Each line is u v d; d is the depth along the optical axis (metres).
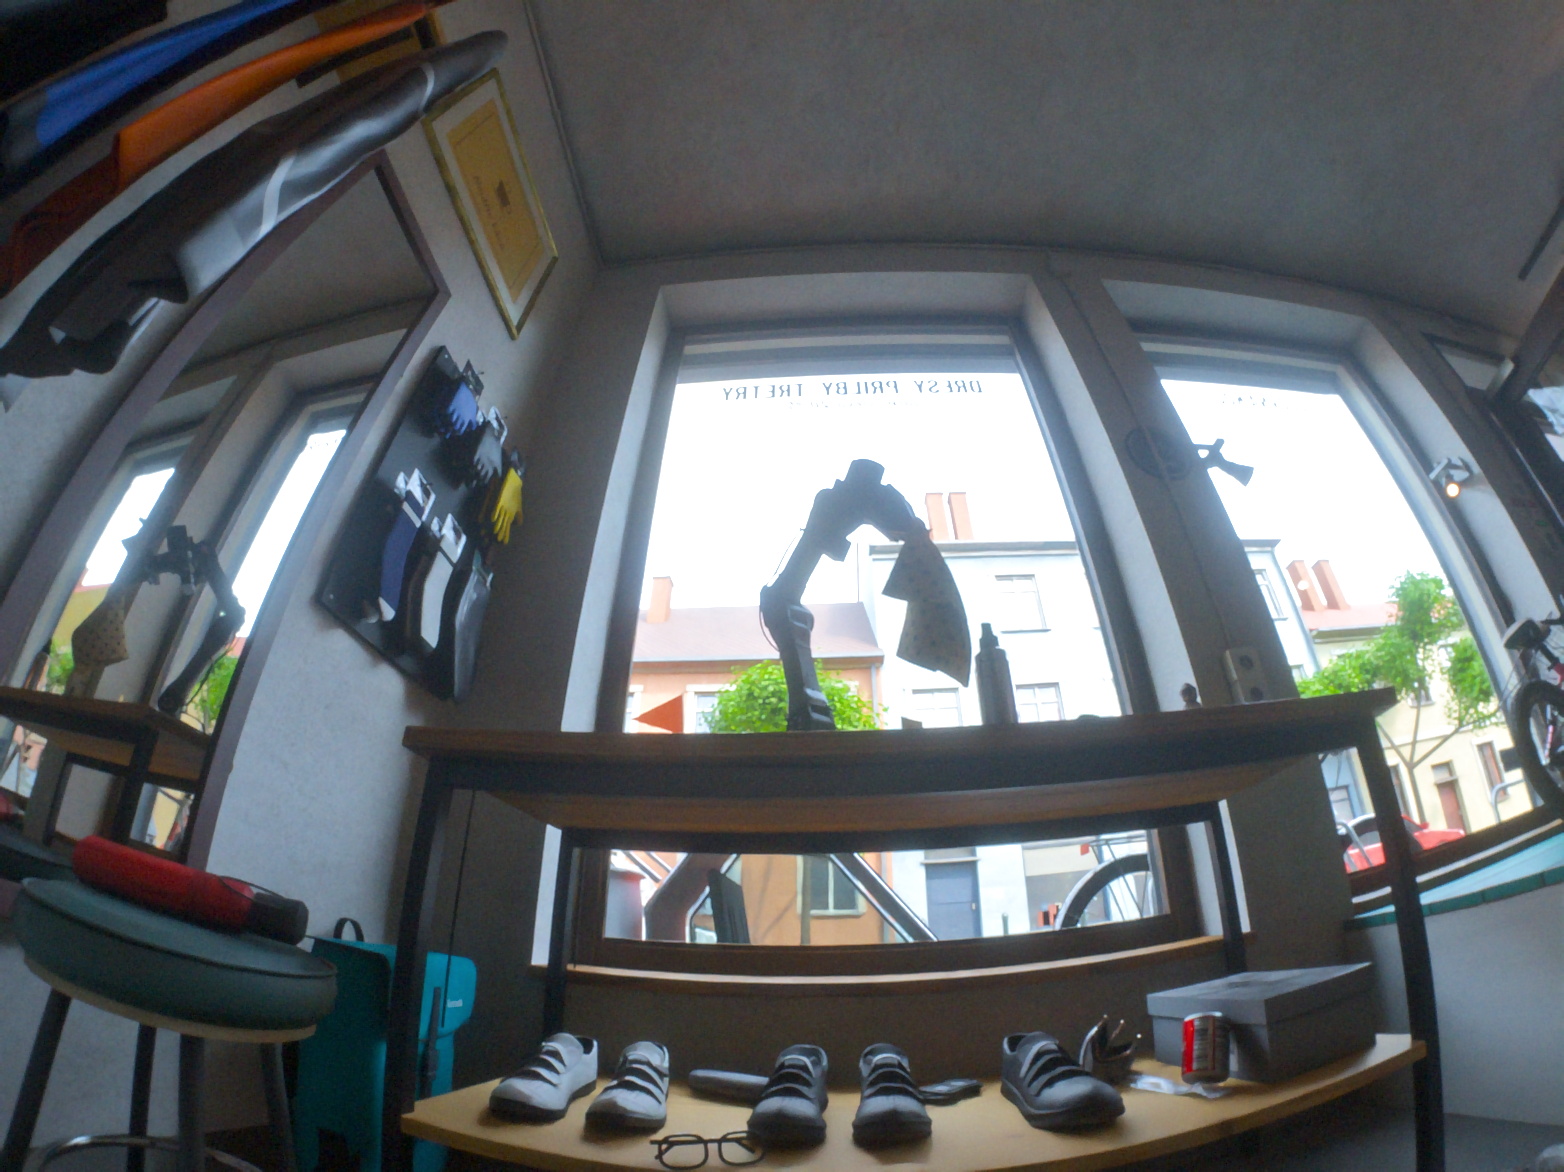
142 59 0.195
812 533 1.253
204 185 0.428
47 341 0.279
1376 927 0.836
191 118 0.253
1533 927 0.475
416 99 0.408
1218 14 1.319
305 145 0.288
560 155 1.891
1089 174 1.974
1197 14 1.342
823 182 2.098
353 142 0.339
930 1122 0.601
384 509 1.115
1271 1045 0.539
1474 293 1.948
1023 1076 0.671
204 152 0.561
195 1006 0.278
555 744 0.719
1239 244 2.116
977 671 0.790
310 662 0.918
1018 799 0.928
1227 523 1.497
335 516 0.991
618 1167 0.492
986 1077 0.878
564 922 1.055
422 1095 0.725
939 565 0.980
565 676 1.398
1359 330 2.126
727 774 0.727
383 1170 0.469
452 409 1.243
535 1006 1.022
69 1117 0.292
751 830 1.113
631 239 2.295
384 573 1.027
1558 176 1.231
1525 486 1.507
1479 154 1.355
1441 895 0.736
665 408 2.150
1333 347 2.233
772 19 1.562
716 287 2.270
